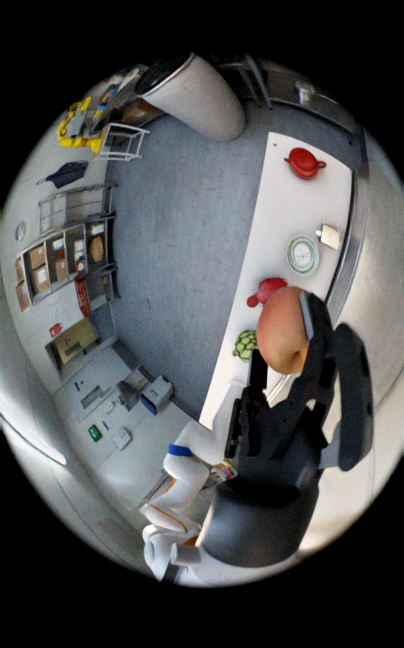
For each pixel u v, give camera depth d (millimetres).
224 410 508
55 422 1187
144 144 1168
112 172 1635
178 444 391
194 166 1099
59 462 523
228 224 1209
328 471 276
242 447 85
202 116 472
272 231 344
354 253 187
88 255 2092
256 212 345
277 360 114
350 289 198
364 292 175
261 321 132
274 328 113
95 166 1260
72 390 2057
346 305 212
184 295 1778
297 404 59
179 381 2597
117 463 1555
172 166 1191
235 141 813
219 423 465
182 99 284
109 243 2330
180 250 1572
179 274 1702
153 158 1229
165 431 2344
